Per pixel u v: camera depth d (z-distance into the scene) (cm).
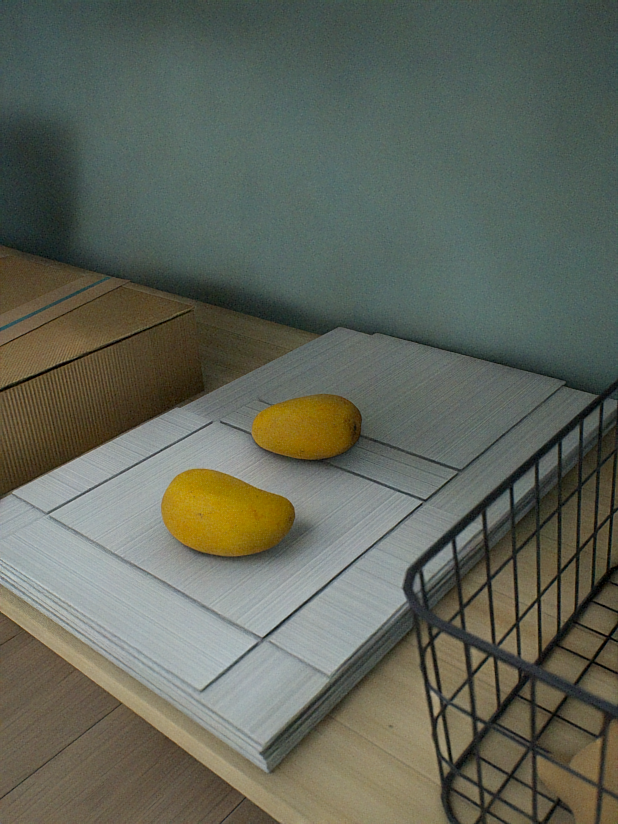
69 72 131.4
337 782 51.8
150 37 116.9
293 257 115.4
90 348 86.8
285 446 77.2
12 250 159.6
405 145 96.7
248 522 64.3
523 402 88.5
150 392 94.7
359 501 73.5
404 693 57.8
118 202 136.3
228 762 53.5
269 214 115.2
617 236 84.8
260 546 65.1
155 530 71.1
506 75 85.8
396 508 72.3
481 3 84.6
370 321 110.8
